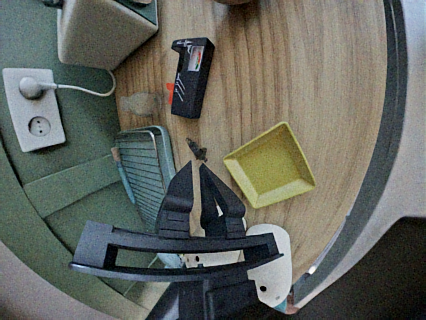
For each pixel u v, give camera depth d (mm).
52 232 142
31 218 111
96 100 217
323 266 209
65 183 173
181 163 207
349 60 64
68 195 178
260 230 166
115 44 120
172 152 207
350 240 144
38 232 118
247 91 123
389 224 94
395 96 66
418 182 62
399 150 72
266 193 151
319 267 226
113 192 287
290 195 126
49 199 144
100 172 245
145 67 167
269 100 117
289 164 127
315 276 229
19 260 79
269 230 160
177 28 120
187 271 56
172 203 71
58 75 132
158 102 182
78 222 199
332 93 84
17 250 78
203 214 121
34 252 103
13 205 86
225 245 75
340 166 103
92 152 230
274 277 100
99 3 54
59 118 147
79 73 167
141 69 171
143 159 251
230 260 126
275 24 80
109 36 101
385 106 84
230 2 67
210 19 102
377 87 59
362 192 138
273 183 144
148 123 209
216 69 127
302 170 118
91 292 185
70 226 181
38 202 125
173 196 73
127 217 327
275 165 135
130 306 283
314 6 56
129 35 113
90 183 223
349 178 101
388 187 89
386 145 91
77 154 199
